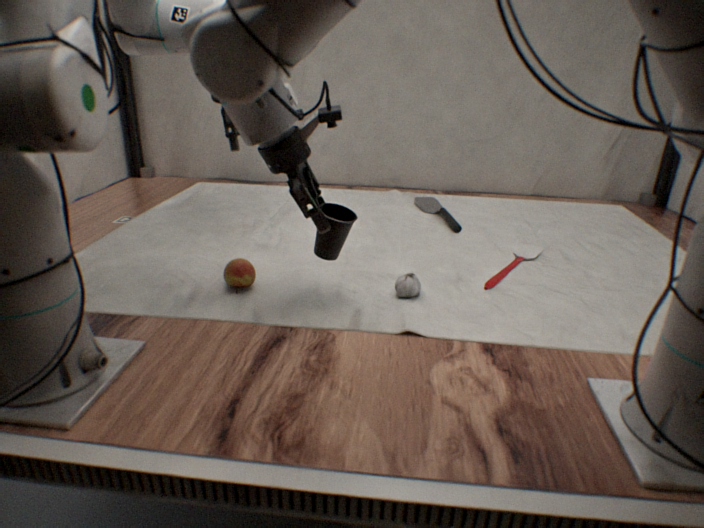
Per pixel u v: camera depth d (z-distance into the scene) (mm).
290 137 742
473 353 764
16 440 565
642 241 1276
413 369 720
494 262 1111
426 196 1629
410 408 639
